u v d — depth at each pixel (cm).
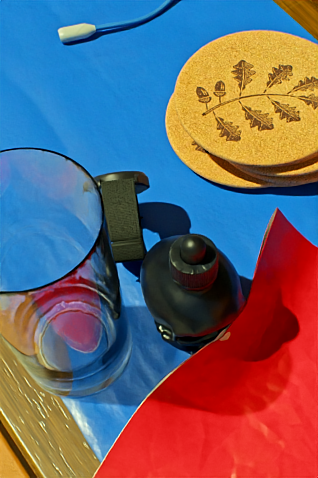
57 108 51.3
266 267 41.6
